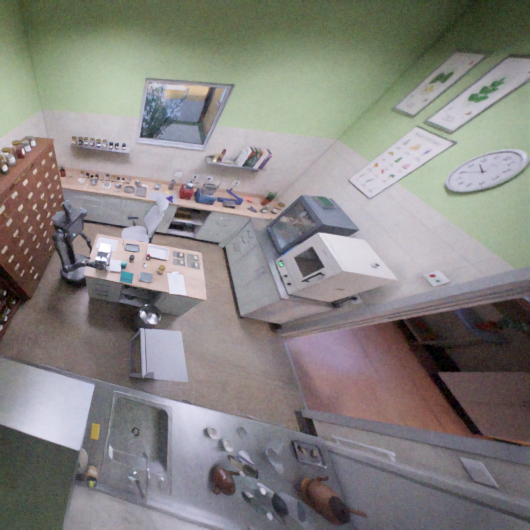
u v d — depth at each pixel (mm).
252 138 2532
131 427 1495
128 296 2726
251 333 2649
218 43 1910
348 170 2125
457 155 1375
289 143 2475
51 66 2381
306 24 1687
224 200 3035
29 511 518
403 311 1543
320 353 2487
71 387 846
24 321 2724
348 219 1959
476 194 1264
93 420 1396
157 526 971
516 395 1773
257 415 2088
